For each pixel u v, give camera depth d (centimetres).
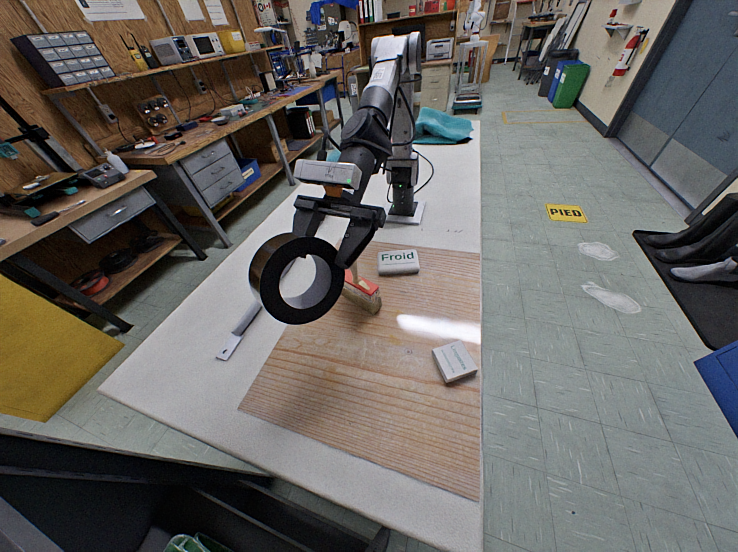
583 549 73.6
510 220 190.4
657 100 220.3
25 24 131.3
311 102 336.2
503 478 87.1
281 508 80.7
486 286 148.1
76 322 124.7
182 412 44.3
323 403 42.6
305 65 565.6
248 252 76.1
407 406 40.8
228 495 73.5
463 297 55.1
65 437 113.0
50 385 118.8
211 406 44.5
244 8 256.7
